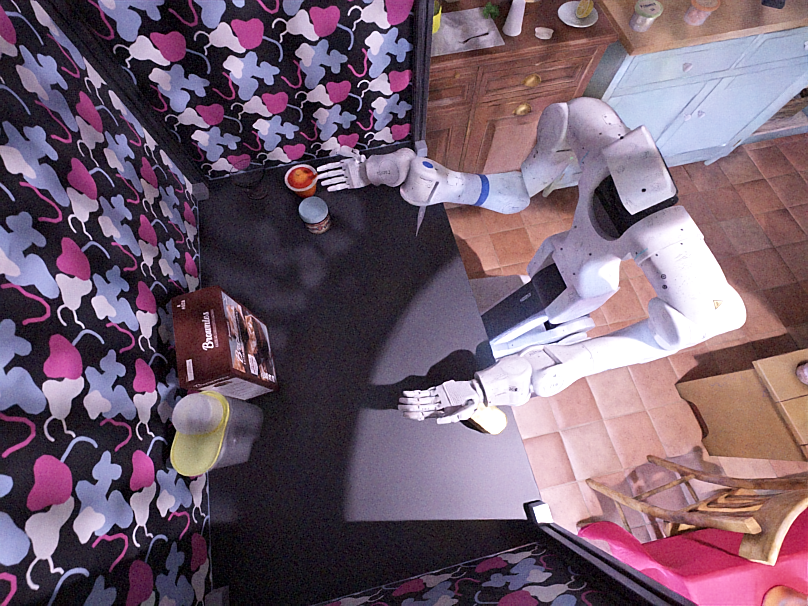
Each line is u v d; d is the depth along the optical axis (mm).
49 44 668
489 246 2014
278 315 1013
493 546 809
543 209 2098
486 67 1314
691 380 1736
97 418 589
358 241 1096
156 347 782
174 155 1036
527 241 2021
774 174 2165
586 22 1300
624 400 1707
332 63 927
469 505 839
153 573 633
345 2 808
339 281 1049
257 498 849
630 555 969
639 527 1522
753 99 1703
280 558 806
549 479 1590
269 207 1145
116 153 794
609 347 795
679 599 421
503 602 591
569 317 1063
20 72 590
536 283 1080
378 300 1026
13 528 434
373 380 945
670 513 1111
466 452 880
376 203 1145
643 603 444
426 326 996
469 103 1446
